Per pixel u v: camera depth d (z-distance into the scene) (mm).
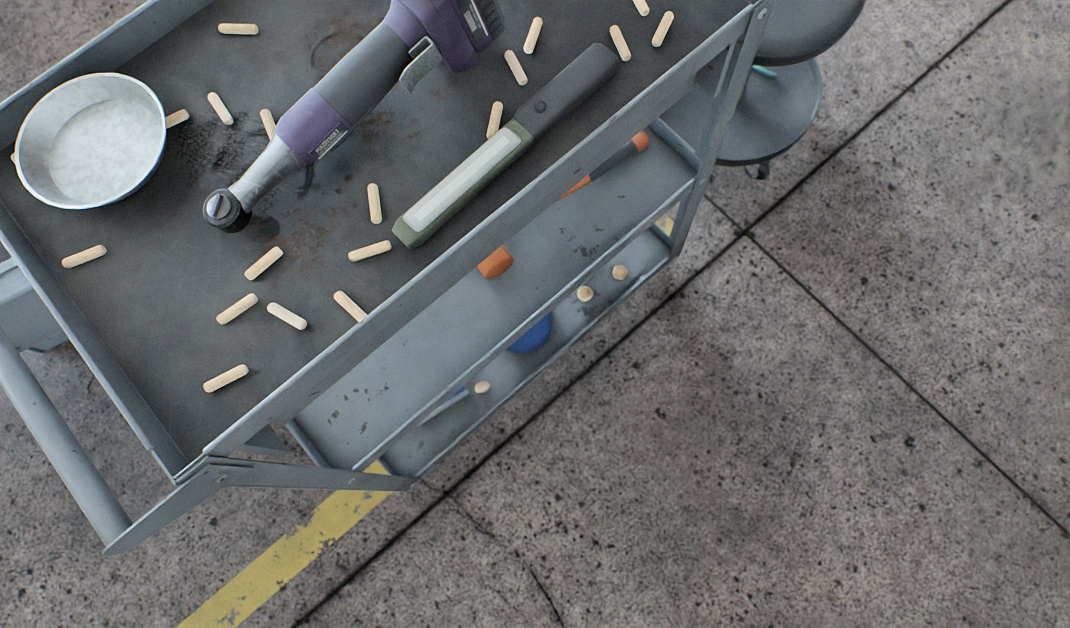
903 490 1362
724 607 1321
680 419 1420
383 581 1364
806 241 1510
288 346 622
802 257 1501
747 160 1435
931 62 1613
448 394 962
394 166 665
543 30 698
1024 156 1539
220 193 626
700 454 1399
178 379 618
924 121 1574
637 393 1439
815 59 1485
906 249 1494
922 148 1556
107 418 1480
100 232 661
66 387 1504
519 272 1022
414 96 685
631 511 1376
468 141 669
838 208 1527
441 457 1274
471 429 1266
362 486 1009
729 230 1526
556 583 1347
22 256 629
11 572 1403
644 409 1429
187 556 1395
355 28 710
